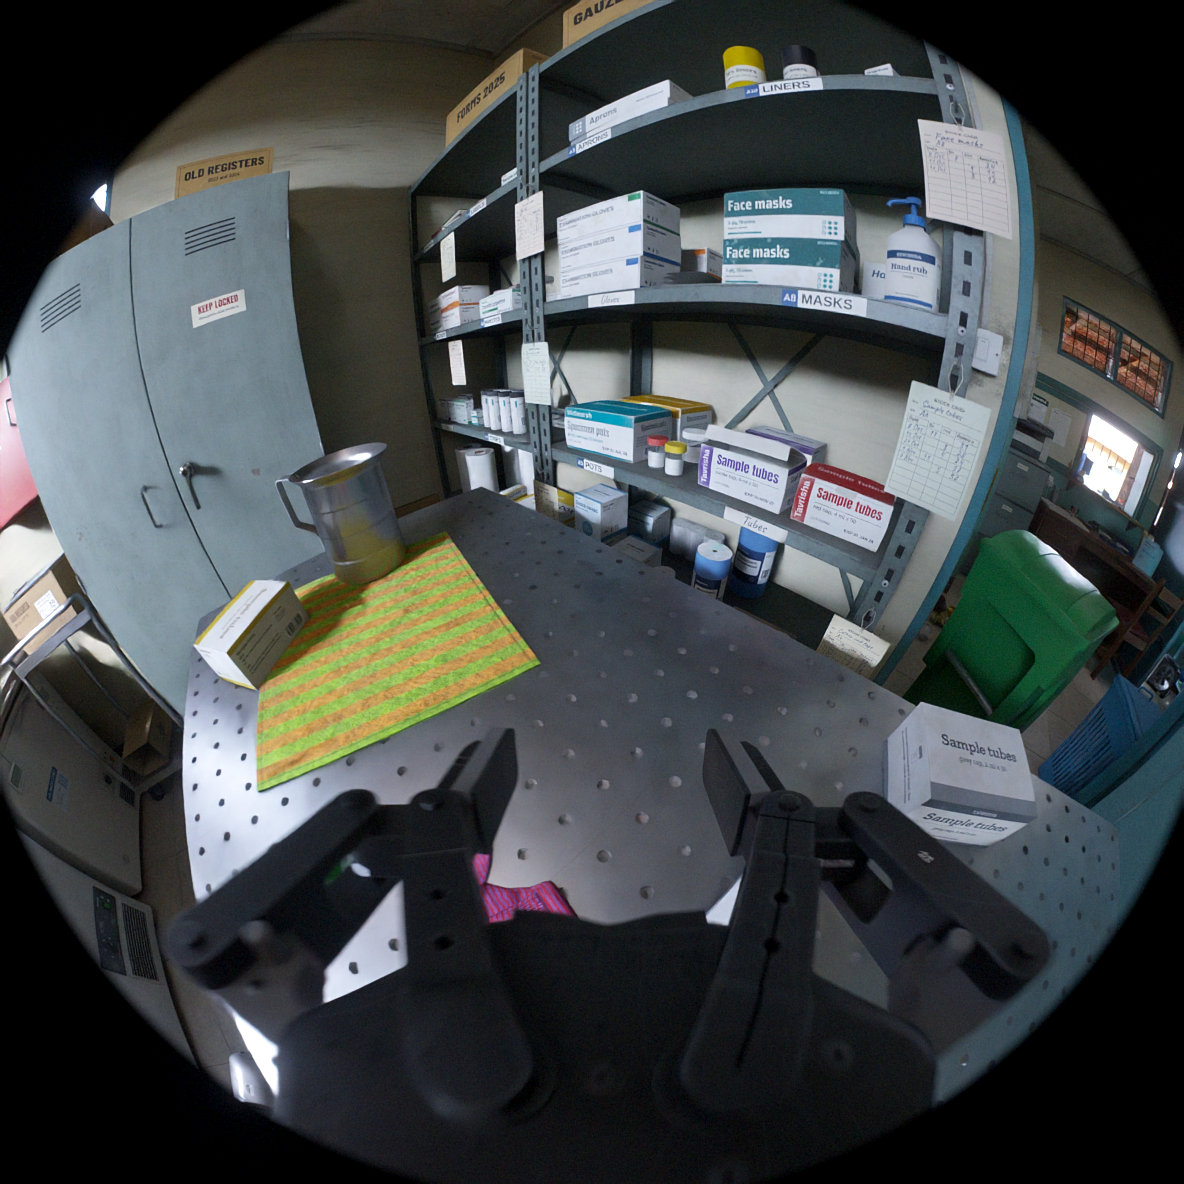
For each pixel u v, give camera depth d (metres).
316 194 0.569
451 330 0.972
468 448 1.436
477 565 0.634
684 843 0.267
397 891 0.217
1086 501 1.069
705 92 0.333
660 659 0.452
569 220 0.523
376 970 0.151
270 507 0.753
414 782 0.311
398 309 1.067
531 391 0.798
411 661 0.443
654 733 0.366
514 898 0.225
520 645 0.470
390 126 0.533
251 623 0.377
